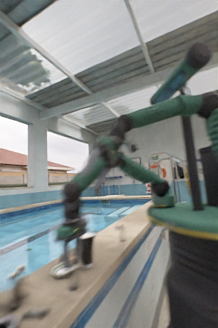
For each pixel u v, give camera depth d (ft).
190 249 2.207
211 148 2.636
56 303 1.637
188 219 1.964
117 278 2.628
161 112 1.918
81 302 1.703
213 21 7.172
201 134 15.800
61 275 2.043
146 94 12.651
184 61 2.103
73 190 1.782
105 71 9.661
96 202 12.993
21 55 8.135
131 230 3.870
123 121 1.955
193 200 2.375
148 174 2.752
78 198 1.818
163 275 5.799
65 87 10.850
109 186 19.518
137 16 6.611
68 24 6.683
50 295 1.763
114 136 1.871
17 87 10.401
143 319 3.494
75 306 1.614
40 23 6.541
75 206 1.792
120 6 6.180
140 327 3.288
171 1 6.276
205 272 2.022
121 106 14.400
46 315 1.459
